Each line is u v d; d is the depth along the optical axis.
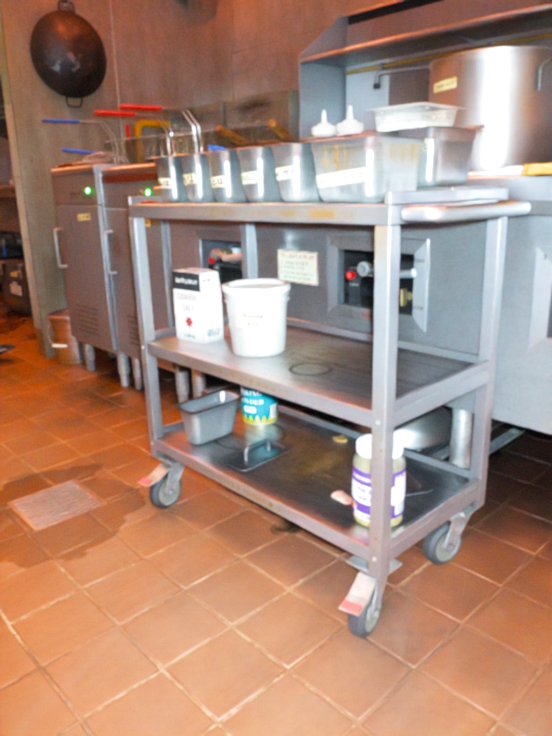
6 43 2.624
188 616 1.176
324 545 1.398
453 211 0.861
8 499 1.648
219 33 3.066
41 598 1.236
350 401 1.030
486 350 1.179
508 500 1.571
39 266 2.929
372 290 1.577
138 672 1.038
